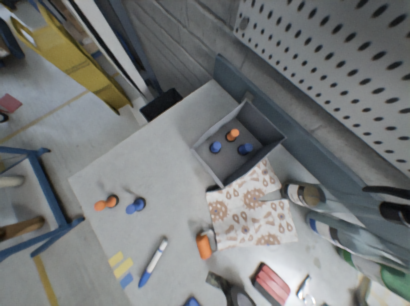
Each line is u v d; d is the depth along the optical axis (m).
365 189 0.168
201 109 0.403
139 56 0.657
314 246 0.302
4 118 1.353
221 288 0.281
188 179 0.345
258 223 0.300
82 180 0.345
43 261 1.042
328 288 0.281
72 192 1.186
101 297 0.978
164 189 0.338
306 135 0.283
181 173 0.349
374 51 0.143
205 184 0.341
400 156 0.181
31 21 1.813
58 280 1.008
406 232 0.240
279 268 0.291
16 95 1.477
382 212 0.157
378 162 0.218
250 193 0.331
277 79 0.268
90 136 1.336
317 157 0.294
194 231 0.311
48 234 0.884
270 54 0.235
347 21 0.144
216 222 0.310
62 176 1.226
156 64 0.959
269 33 0.214
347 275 0.287
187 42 0.446
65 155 1.282
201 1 0.294
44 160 1.269
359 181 0.256
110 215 0.322
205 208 0.325
